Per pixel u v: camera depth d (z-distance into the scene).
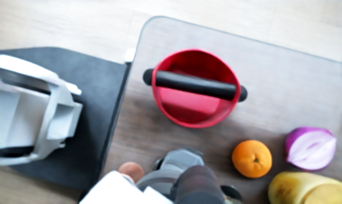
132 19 1.274
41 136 0.675
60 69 1.081
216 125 0.522
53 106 0.681
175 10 1.280
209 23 1.277
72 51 1.087
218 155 0.518
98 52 1.260
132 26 1.272
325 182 0.398
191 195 0.180
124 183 0.212
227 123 0.523
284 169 0.517
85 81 1.079
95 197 0.191
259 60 0.533
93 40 1.264
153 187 0.265
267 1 1.289
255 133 0.522
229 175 0.515
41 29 1.265
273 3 1.289
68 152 1.057
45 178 1.048
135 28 1.271
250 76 0.530
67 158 1.055
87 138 1.062
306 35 1.279
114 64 1.085
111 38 1.266
